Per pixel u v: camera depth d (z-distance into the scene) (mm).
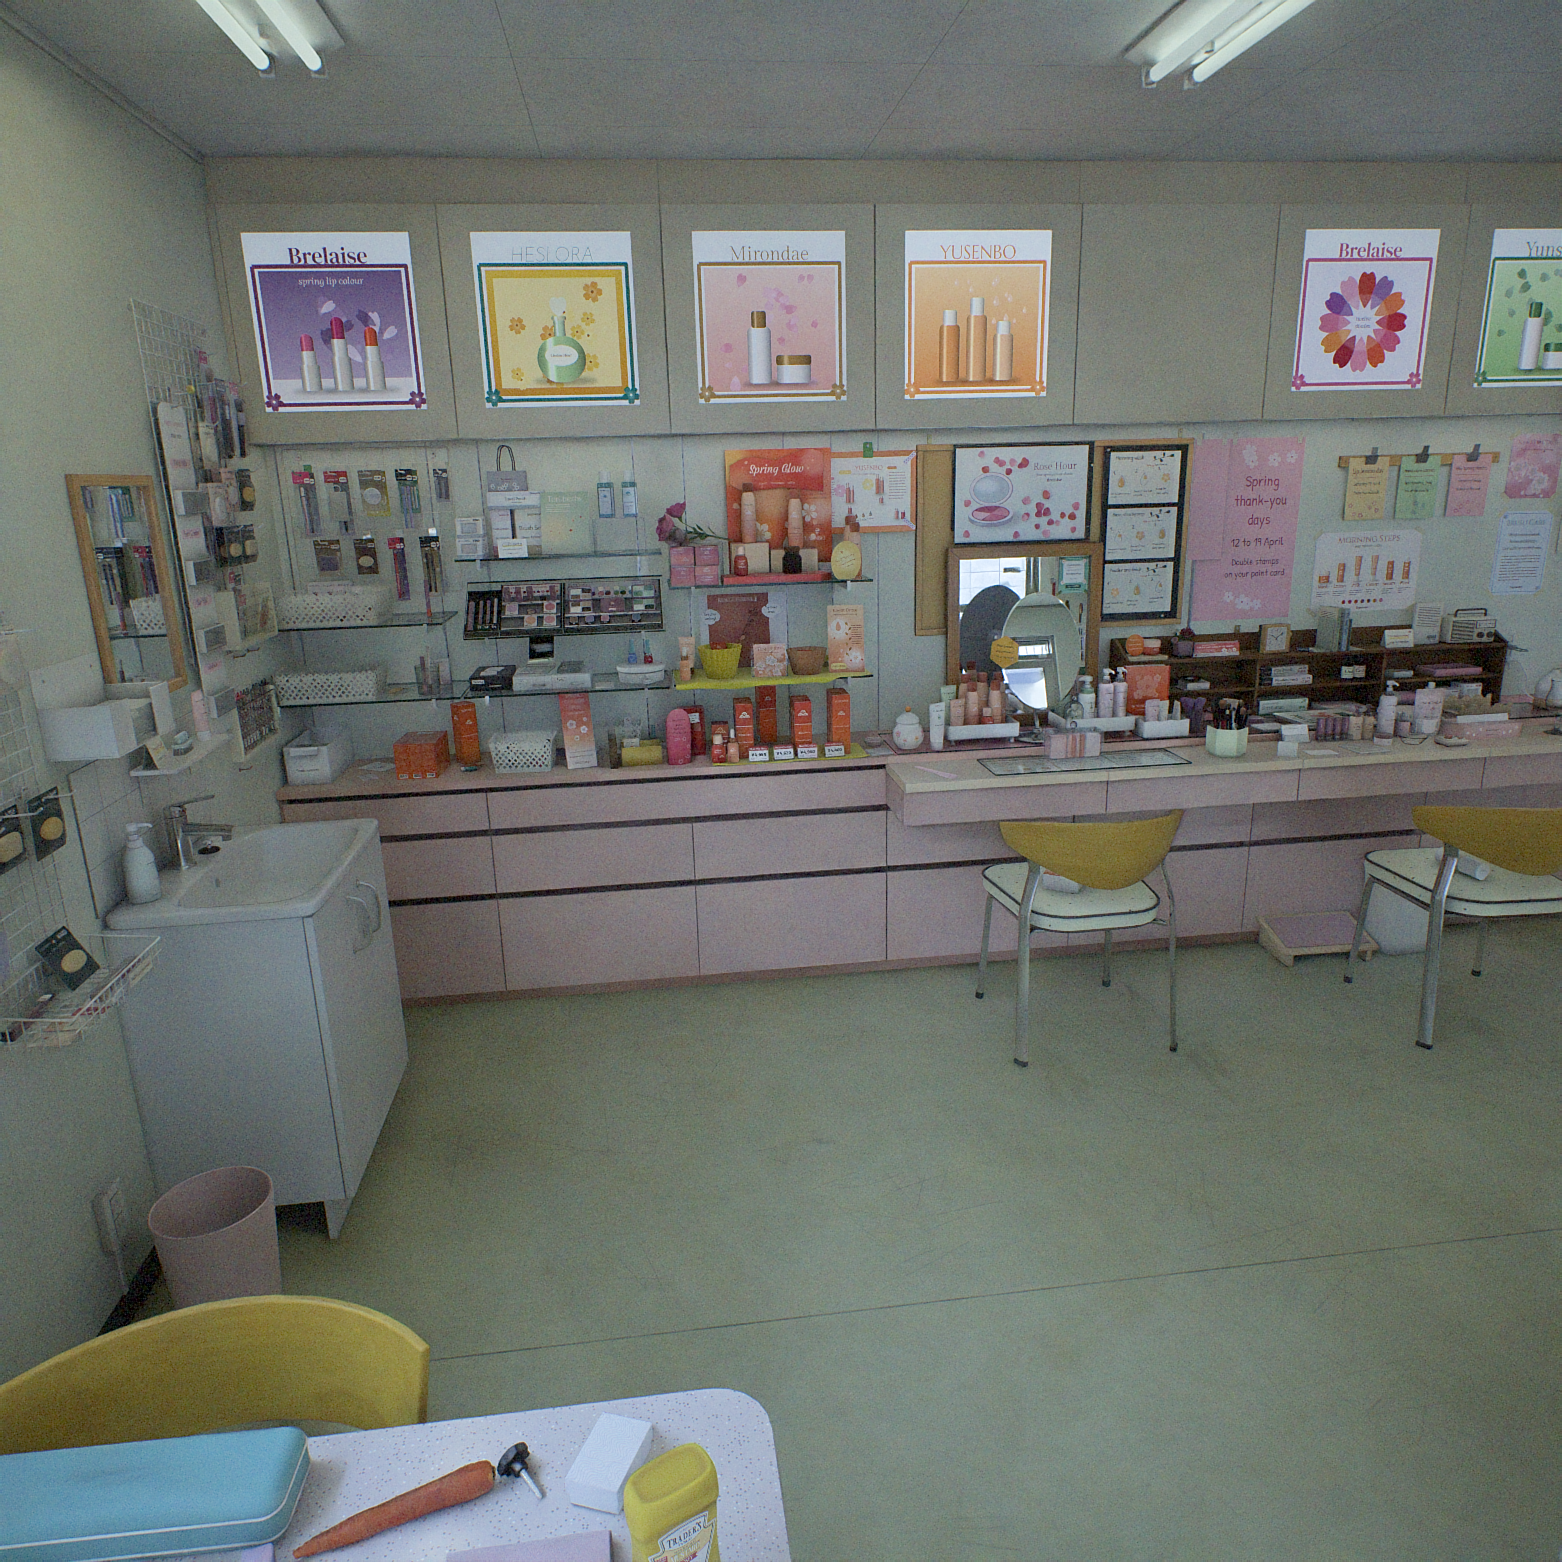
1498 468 3762
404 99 2519
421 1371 1046
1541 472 3783
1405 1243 2276
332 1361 1111
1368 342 3391
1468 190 3332
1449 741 3381
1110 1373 1970
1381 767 3364
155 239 2583
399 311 3031
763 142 2918
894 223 3125
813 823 3412
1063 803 3263
